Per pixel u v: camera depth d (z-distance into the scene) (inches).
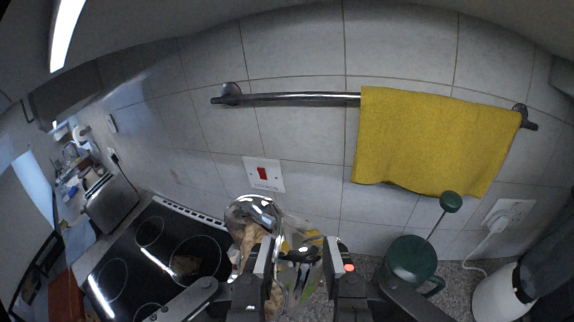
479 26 4.73
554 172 5.40
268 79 10.36
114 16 2.35
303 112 10.97
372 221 14.57
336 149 11.74
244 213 4.78
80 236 19.09
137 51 11.63
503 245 11.11
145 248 19.54
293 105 10.90
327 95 8.35
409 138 7.90
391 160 8.99
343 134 10.98
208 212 23.72
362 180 9.75
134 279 15.26
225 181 17.72
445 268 14.20
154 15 3.77
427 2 4.95
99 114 21.90
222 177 17.50
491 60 5.35
